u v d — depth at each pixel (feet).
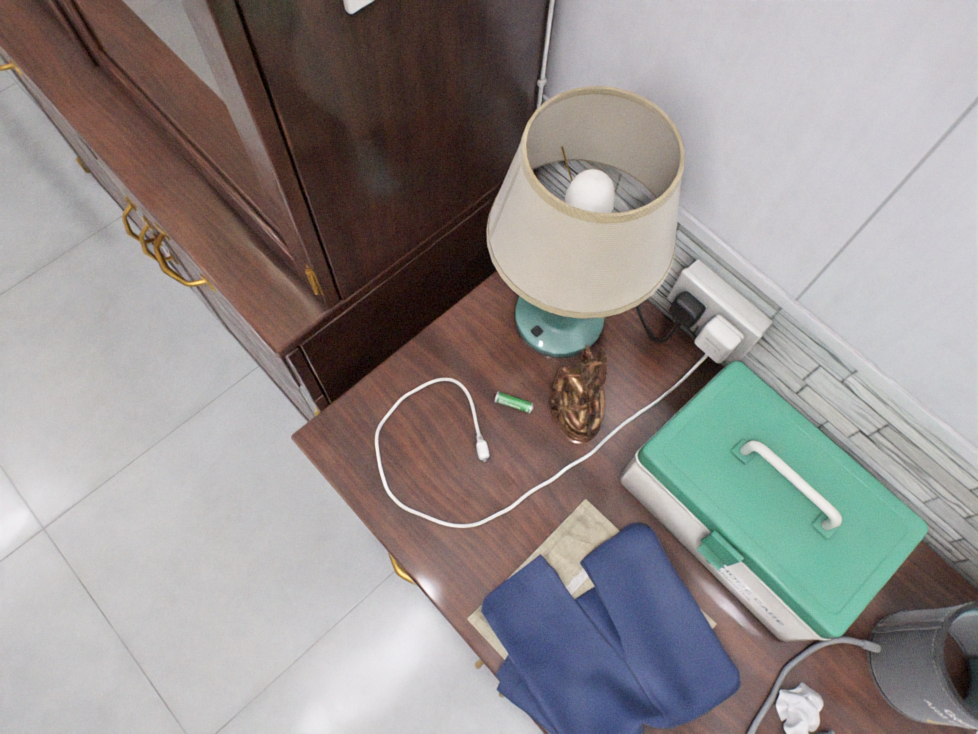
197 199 3.078
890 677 2.539
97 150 3.172
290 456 5.370
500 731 4.685
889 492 2.479
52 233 6.082
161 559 5.070
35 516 5.172
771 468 2.508
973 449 2.325
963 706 2.212
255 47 1.707
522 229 2.267
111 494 5.241
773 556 2.393
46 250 6.018
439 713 4.720
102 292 5.875
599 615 2.683
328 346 3.088
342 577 5.041
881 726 2.588
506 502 2.878
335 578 5.037
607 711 2.517
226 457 5.360
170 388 5.563
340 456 2.941
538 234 2.218
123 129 3.215
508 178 2.309
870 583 2.360
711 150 2.363
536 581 2.740
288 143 2.022
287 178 2.124
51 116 4.846
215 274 2.939
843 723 2.590
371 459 2.938
